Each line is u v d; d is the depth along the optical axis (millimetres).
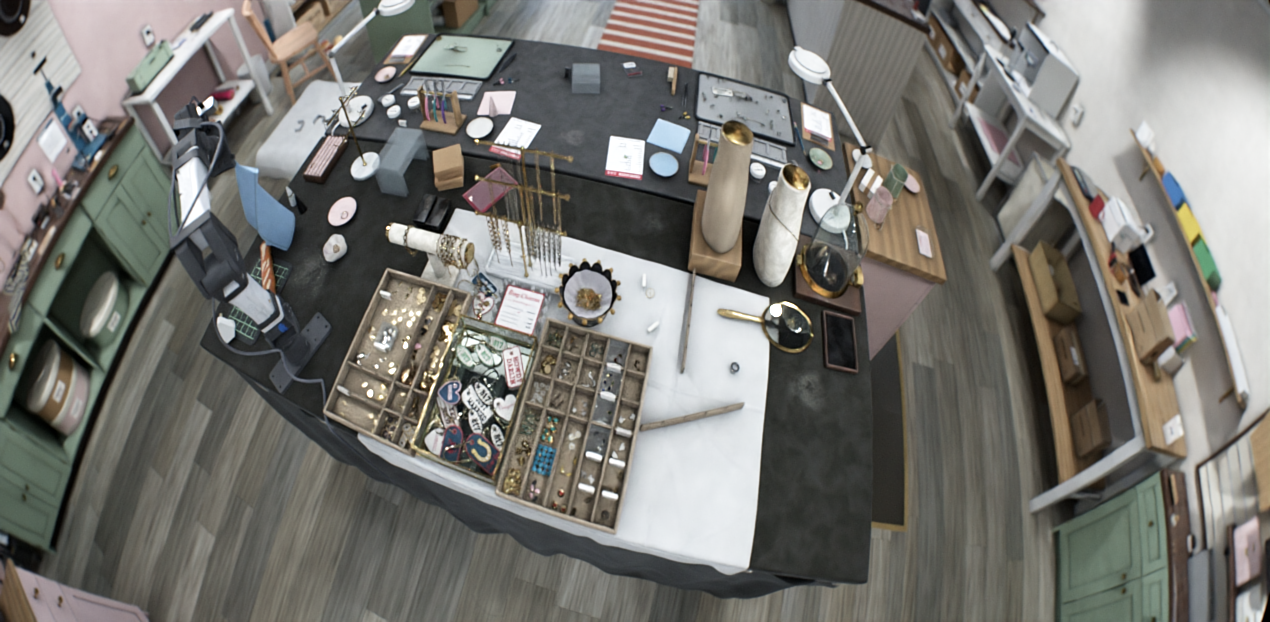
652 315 1026
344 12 3810
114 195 1728
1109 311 1055
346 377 956
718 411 891
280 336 925
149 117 2223
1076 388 1434
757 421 896
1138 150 1028
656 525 806
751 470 846
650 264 1093
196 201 584
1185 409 600
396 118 1408
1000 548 1356
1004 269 2168
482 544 1603
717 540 784
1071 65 1606
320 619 1416
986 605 1242
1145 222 1009
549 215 1175
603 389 933
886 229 1199
